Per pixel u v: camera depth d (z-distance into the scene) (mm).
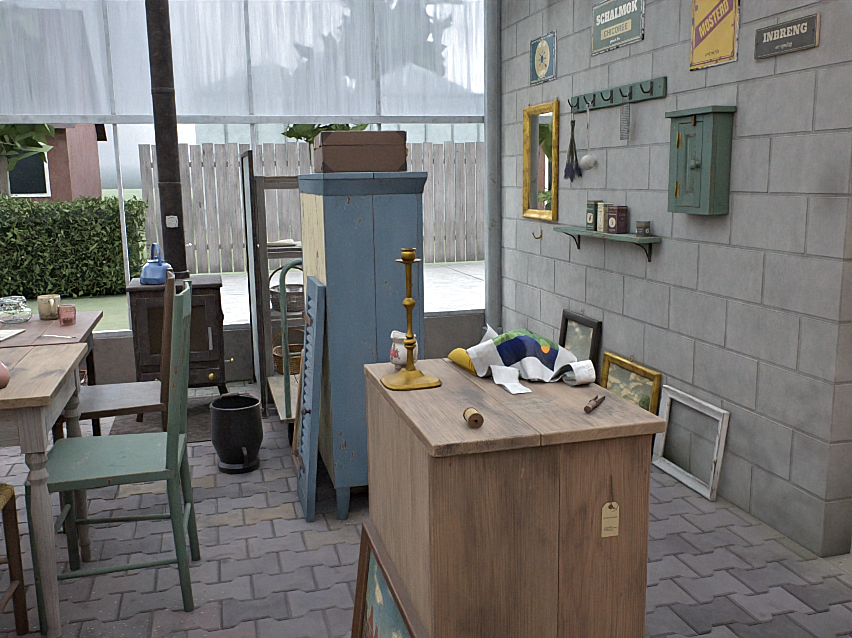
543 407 1548
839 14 2470
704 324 3249
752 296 2950
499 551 1431
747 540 2836
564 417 1482
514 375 1736
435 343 5496
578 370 1684
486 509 1410
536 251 4864
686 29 3242
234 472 3550
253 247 4209
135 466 2367
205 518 3093
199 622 2367
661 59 3430
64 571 2704
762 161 2851
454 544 1405
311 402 2981
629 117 3630
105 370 4959
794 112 2684
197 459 3751
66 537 2950
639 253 3705
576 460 1441
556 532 1455
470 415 1422
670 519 3012
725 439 3161
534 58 4697
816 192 2609
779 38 2712
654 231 3569
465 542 1410
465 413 1453
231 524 3037
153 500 3279
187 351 2627
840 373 2585
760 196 2874
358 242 2891
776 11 2735
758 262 2906
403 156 2966
